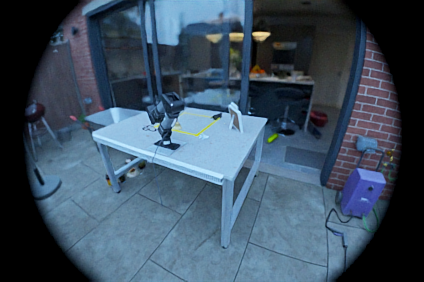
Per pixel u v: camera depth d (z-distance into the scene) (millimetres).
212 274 1012
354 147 1437
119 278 945
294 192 1691
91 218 1380
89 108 3243
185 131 1389
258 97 3544
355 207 1278
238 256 1122
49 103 2709
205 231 1315
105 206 1518
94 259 1041
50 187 1615
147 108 1132
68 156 2335
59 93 2845
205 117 1714
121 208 1510
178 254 1138
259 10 3944
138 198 1636
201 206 1554
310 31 3789
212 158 1011
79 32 2511
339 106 4640
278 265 1047
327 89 4646
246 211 1494
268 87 3372
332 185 1673
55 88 2758
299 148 2511
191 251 1161
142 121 1622
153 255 1123
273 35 4209
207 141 1218
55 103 2815
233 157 1019
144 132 1378
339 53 4128
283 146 2592
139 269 1023
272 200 1605
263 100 3523
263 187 1775
